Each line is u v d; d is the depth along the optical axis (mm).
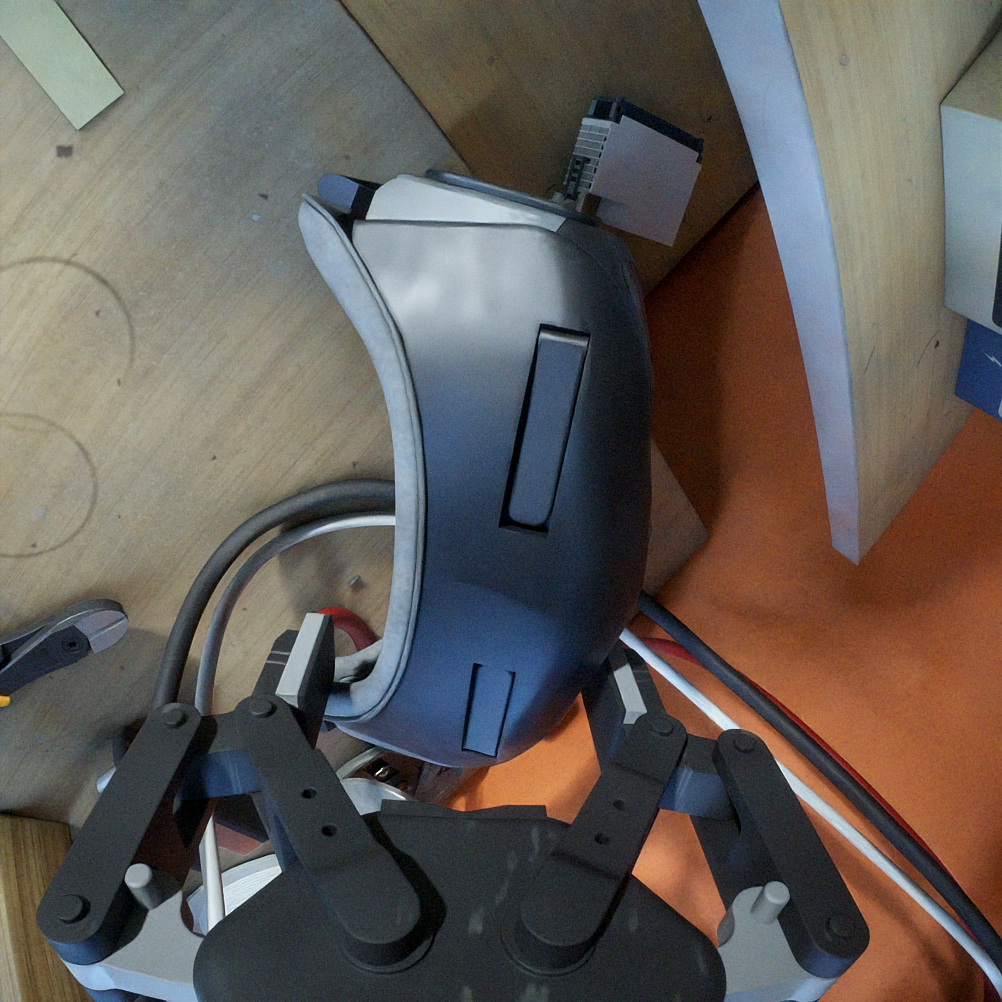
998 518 411
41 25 123
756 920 91
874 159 177
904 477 395
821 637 456
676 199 566
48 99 138
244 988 68
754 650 482
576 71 472
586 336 115
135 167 166
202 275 200
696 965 78
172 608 270
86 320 184
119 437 214
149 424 219
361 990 71
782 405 560
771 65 139
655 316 689
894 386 291
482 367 113
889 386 287
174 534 251
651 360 127
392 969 74
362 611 344
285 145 189
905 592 433
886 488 380
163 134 165
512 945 80
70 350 186
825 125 155
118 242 177
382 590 343
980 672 377
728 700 475
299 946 76
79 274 174
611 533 121
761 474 543
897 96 165
